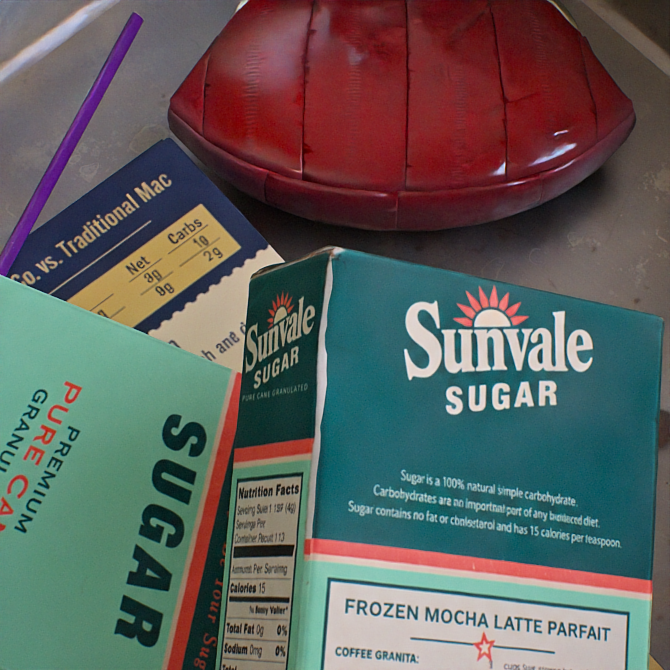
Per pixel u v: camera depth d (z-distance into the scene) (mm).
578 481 425
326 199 557
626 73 609
